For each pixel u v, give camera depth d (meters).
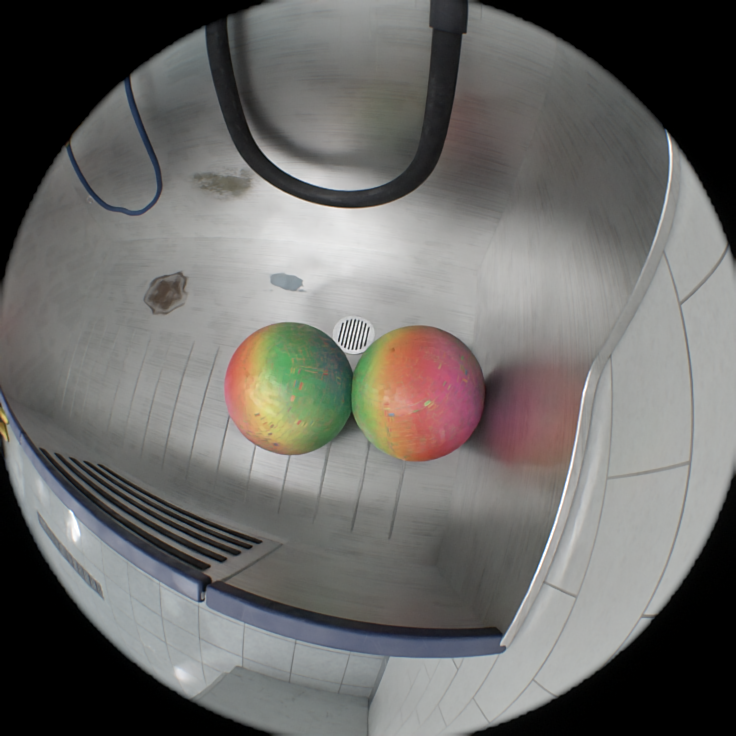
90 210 0.674
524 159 0.441
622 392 0.205
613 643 0.080
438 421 0.482
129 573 0.907
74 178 0.486
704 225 0.083
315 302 0.770
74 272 0.710
